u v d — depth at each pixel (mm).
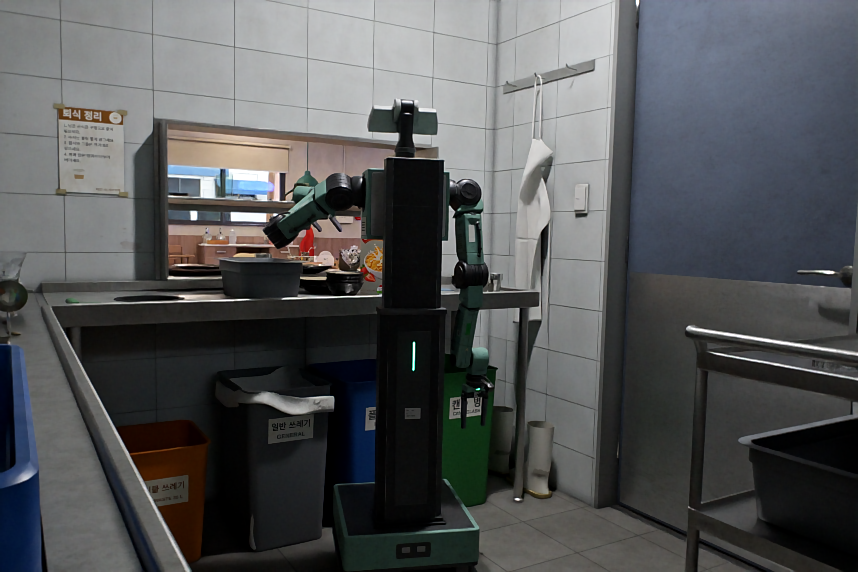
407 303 2018
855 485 1278
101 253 2562
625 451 2853
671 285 2635
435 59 3203
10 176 2398
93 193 2532
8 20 2359
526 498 2953
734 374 1381
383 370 2016
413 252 2009
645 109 2723
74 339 2006
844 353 1132
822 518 1343
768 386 2307
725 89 2420
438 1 3186
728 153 2416
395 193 1984
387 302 2015
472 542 2043
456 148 3299
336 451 2638
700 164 2514
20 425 463
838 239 2103
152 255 2652
